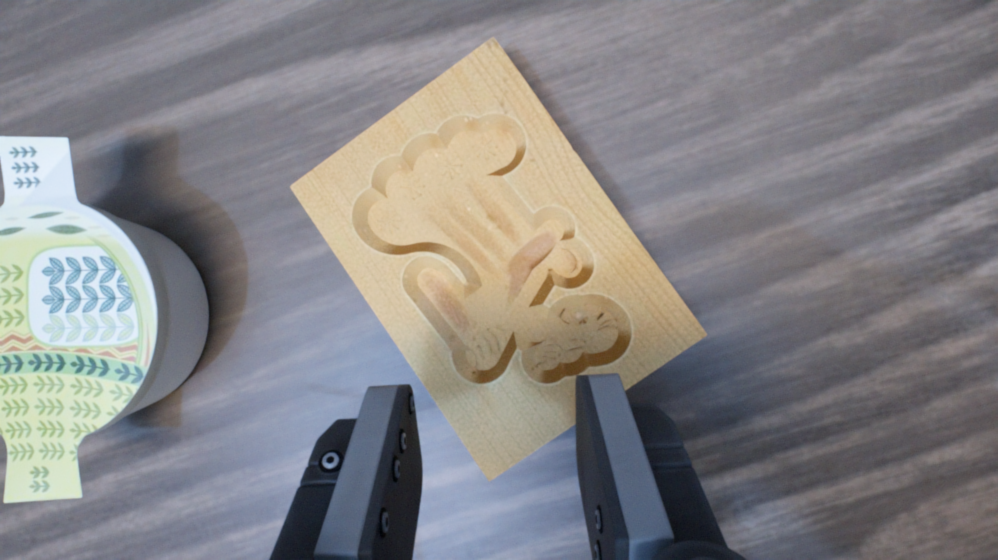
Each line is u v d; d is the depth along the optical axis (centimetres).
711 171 18.6
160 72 20.3
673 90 18.8
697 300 18.6
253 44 20.0
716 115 18.6
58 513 20.4
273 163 19.9
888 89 18.2
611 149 18.9
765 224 18.4
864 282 18.1
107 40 20.5
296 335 19.7
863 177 18.2
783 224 18.4
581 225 16.9
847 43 18.3
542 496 18.9
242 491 19.8
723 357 18.5
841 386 18.2
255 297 19.9
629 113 18.9
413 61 19.5
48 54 20.7
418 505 10.5
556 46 19.1
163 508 20.0
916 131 18.1
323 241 19.7
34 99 20.7
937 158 18.0
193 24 20.2
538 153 17.1
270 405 19.8
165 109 20.3
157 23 20.4
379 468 8.3
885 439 18.0
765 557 18.3
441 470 19.2
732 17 18.6
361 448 8.7
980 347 17.8
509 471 19.0
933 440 17.9
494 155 17.7
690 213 18.6
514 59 19.2
